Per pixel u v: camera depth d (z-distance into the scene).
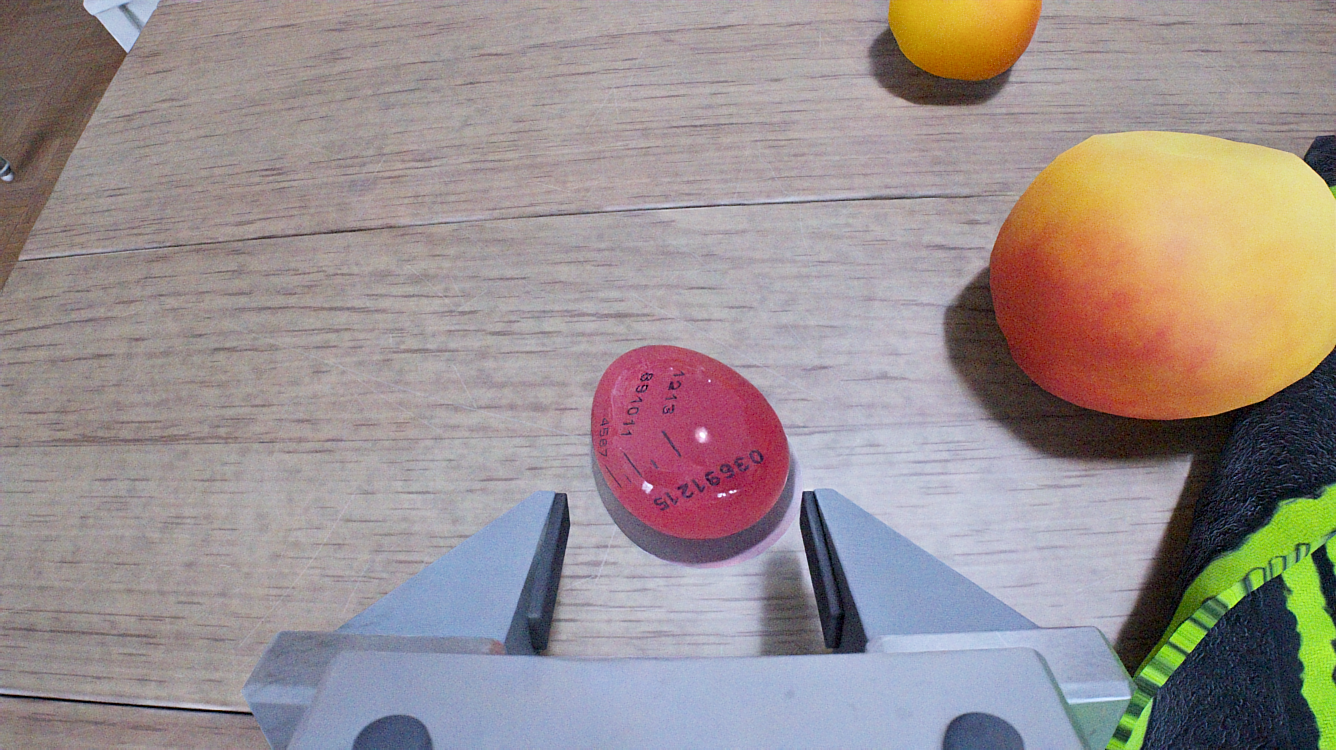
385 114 0.244
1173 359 0.128
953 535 0.163
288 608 0.168
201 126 0.252
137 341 0.209
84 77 1.512
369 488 0.181
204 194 0.235
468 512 0.175
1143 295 0.126
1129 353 0.132
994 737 0.056
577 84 0.241
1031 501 0.164
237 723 0.156
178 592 0.172
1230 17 0.234
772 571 0.163
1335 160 0.183
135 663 0.164
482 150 0.231
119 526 0.181
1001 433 0.173
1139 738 0.128
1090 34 0.234
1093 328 0.134
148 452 0.191
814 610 0.158
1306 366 0.131
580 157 0.225
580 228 0.212
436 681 0.065
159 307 0.214
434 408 0.189
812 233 0.204
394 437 0.187
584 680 0.065
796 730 0.060
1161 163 0.129
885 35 0.241
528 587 0.111
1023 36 0.200
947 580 0.106
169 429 0.194
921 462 0.171
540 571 0.117
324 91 0.253
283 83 0.258
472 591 0.106
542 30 0.257
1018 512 0.163
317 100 0.251
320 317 0.206
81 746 0.156
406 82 0.251
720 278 0.200
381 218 0.222
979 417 0.175
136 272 0.222
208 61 0.271
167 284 0.218
